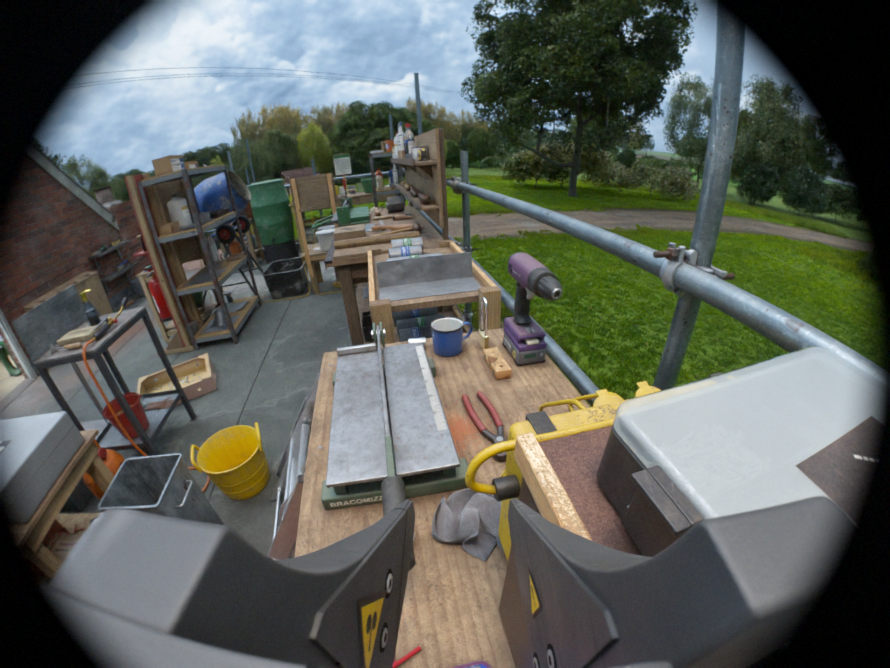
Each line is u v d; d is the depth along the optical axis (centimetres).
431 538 50.9
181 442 191.1
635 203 2603.7
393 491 43.8
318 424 74.6
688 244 1441.1
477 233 1642.9
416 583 44.9
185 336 284.6
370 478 52.3
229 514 148.9
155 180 217.0
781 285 998.4
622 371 639.6
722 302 48.8
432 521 51.5
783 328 38.7
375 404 67.6
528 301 86.6
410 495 57.0
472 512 48.9
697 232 56.7
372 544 8.2
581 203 2529.1
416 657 36.4
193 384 225.8
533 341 85.8
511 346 91.2
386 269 135.3
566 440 26.4
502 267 1192.0
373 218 282.5
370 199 491.4
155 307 293.8
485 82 2234.9
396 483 45.3
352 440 59.5
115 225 415.0
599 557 6.5
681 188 2876.8
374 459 55.6
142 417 167.3
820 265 1234.5
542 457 23.7
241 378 248.4
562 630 6.5
